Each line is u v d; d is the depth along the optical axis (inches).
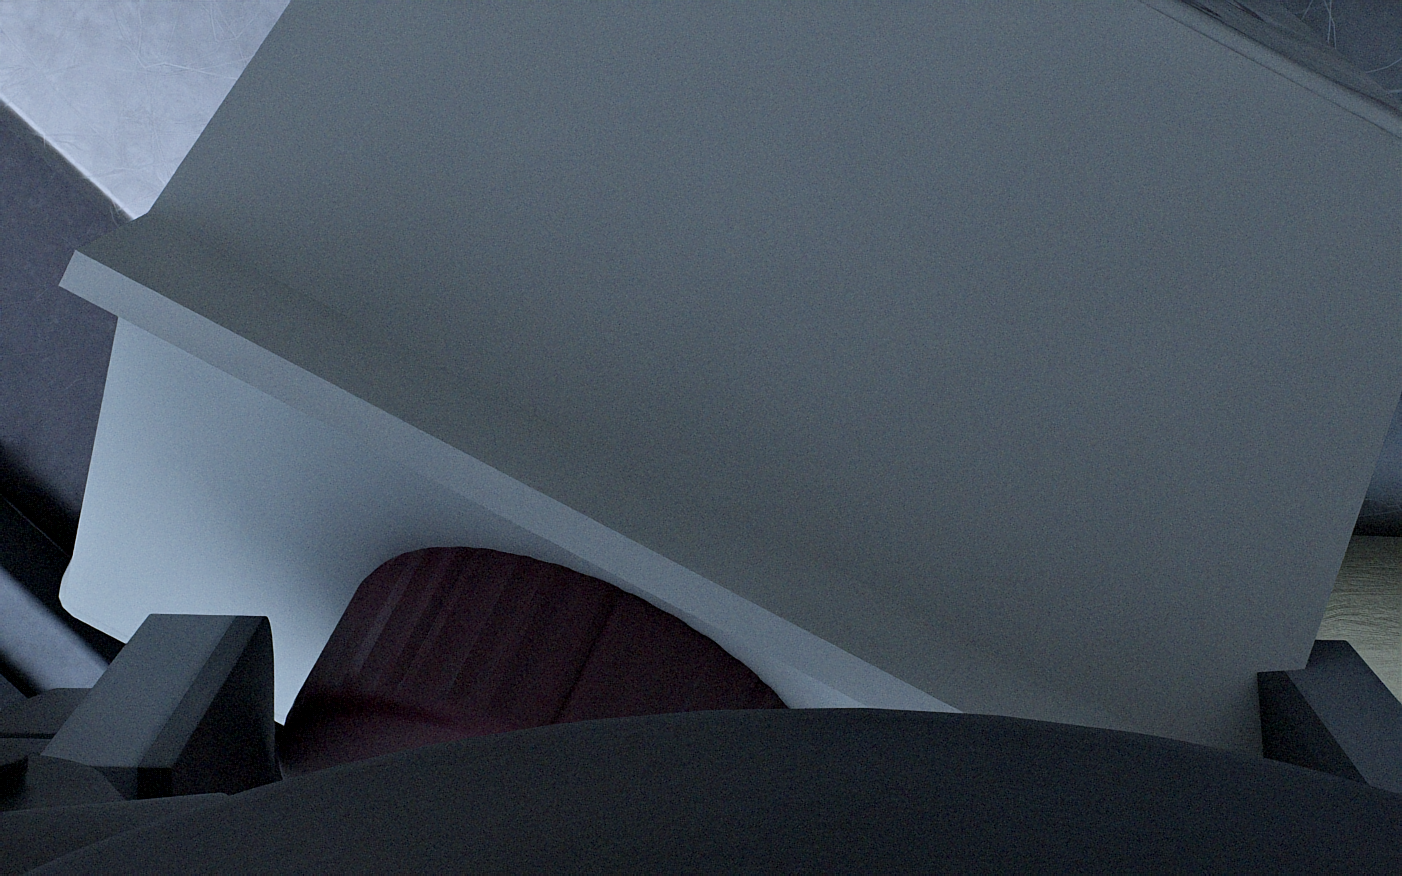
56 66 15.69
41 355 37.24
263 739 7.41
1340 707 6.76
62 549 37.87
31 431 37.43
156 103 15.68
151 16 15.60
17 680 36.29
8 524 37.22
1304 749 6.49
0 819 4.91
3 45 15.69
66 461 37.47
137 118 15.70
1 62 15.71
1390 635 14.57
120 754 6.18
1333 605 14.69
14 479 37.56
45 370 37.27
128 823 4.90
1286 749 6.69
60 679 36.34
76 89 15.70
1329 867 2.15
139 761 6.13
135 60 15.65
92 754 6.17
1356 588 14.76
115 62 15.66
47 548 37.50
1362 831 2.27
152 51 15.63
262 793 2.41
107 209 15.92
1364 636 14.57
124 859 2.34
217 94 15.65
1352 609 14.67
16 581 36.21
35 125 15.77
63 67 15.68
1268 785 2.34
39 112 15.74
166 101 15.67
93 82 15.69
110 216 15.95
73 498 37.55
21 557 36.77
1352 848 2.22
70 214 36.87
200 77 15.64
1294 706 6.76
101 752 6.19
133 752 6.19
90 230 36.89
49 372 37.27
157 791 6.10
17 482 37.57
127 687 6.69
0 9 15.65
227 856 2.25
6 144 36.77
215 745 6.66
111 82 15.68
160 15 15.59
